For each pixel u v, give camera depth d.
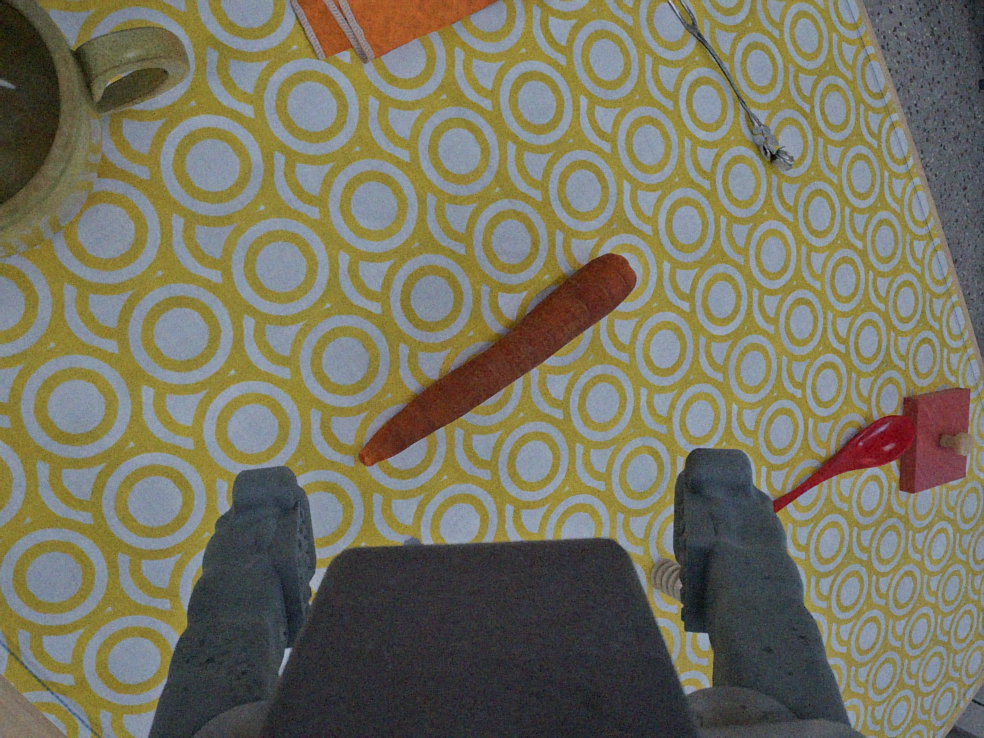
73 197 0.222
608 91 0.375
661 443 0.413
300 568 0.143
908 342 0.509
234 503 0.161
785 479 0.463
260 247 0.306
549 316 0.346
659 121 0.391
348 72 0.314
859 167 0.468
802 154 0.442
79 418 0.280
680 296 0.409
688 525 0.146
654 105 0.388
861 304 0.481
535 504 0.379
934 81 1.599
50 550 0.279
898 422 0.490
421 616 0.059
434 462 0.352
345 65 0.313
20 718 0.279
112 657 0.293
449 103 0.337
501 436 0.366
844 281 0.471
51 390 0.275
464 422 0.357
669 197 0.399
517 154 0.355
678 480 0.169
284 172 0.307
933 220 0.512
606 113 0.375
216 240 0.297
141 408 0.291
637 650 0.053
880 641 0.533
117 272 0.281
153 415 0.293
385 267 0.331
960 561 0.573
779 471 0.460
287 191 0.308
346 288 0.324
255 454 0.313
